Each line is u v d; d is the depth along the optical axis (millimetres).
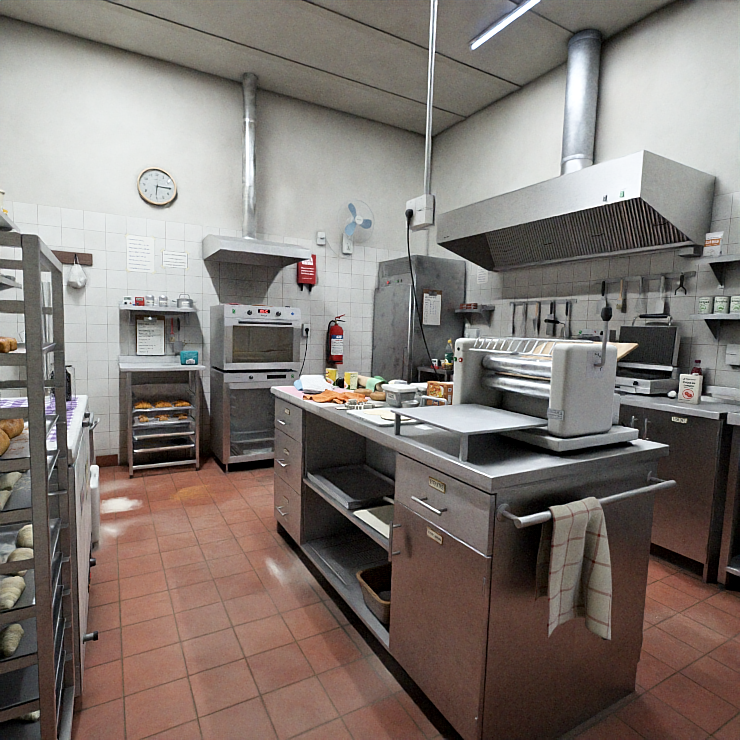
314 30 3393
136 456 4031
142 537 2658
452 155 4915
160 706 1493
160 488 3447
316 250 4665
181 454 4213
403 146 5043
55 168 3559
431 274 4515
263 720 1453
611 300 3395
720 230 2784
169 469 3897
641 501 1523
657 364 2974
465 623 1273
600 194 2648
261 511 3080
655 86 3095
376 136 4872
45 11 3270
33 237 838
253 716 1466
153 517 2933
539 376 1544
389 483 2245
